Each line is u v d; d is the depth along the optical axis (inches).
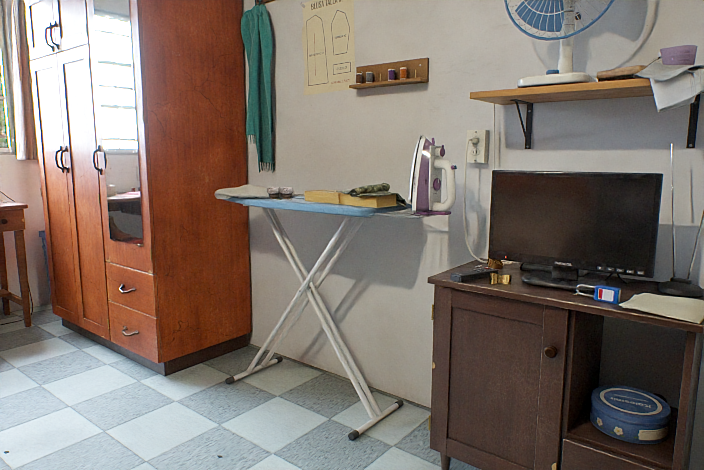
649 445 51.04
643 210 51.21
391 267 82.92
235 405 81.93
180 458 67.60
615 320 62.46
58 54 100.68
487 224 71.53
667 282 54.07
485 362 57.83
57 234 112.06
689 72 46.58
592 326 57.99
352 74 83.24
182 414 79.04
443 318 60.32
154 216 86.87
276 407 81.32
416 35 75.07
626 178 51.72
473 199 72.43
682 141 55.98
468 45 70.20
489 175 70.50
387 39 78.30
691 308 47.18
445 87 73.12
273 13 92.95
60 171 107.20
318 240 92.54
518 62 66.18
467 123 71.64
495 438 58.17
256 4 93.10
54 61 102.18
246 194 81.04
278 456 68.15
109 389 87.35
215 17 92.51
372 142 82.37
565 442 52.82
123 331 94.97
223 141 96.53
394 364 84.88
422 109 75.89
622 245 52.69
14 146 128.06
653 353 60.25
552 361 52.68
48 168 110.93
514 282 57.99
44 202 113.83
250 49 95.81
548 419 53.68
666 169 57.23
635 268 52.29
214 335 99.32
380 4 78.35
